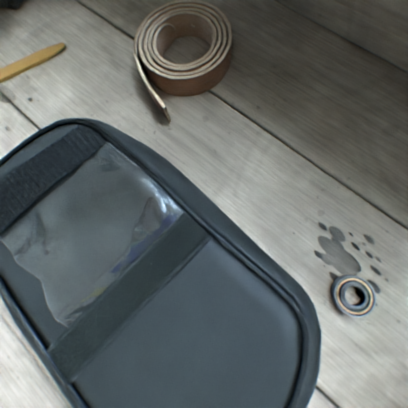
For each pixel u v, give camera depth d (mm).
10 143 249
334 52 234
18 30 283
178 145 229
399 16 191
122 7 274
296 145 217
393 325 179
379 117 215
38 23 282
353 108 220
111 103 247
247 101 232
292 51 239
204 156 224
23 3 292
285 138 220
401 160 205
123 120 241
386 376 173
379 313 182
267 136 222
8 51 277
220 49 218
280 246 199
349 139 214
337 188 205
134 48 227
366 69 227
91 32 271
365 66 227
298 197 207
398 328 178
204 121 232
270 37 245
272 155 217
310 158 214
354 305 179
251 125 226
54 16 282
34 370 198
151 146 232
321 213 202
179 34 252
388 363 174
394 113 215
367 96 221
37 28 280
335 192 205
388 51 216
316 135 217
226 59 223
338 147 213
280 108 227
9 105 260
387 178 203
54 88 259
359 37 224
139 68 221
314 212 203
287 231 202
